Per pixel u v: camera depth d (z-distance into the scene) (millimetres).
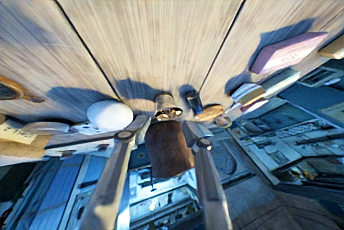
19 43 79
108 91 144
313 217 1772
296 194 1934
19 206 1611
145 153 2693
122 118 143
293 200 2012
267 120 3345
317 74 1361
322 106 1520
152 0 76
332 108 1438
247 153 2863
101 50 97
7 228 1408
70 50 91
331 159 2436
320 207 1665
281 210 2158
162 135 207
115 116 134
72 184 1975
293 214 2057
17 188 1728
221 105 297
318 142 2574
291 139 3217
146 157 2615
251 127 3418
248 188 2396
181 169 167
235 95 215
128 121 159
